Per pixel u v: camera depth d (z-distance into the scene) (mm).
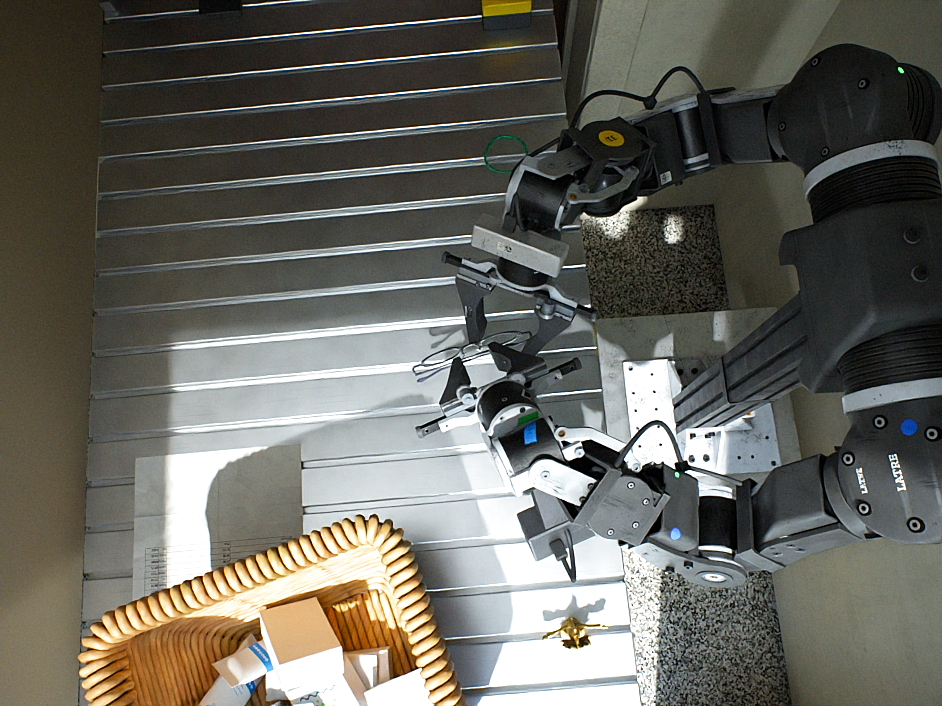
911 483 565
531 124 1075
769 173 1534
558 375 782
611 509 680
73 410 961
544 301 812
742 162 768
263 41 1132
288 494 963
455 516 950
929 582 1069
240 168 1074
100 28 1127
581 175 794
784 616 1639
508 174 1058
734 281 1797
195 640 860
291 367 1003
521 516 725
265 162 1075
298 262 1038
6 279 849
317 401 991
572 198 735
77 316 991
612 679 911
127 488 972
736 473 1284
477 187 1055
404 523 951
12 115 888
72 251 993
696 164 852
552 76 1092
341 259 1037
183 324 1022
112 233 1066
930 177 612
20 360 861
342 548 722
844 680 1367
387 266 1032
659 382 1319
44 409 898
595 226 1907
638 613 1688
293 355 1007
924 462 558
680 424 1300
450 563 937
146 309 1042
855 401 605
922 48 990
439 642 699
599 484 661
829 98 645
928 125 644
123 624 696
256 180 1071
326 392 993
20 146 898
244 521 957
